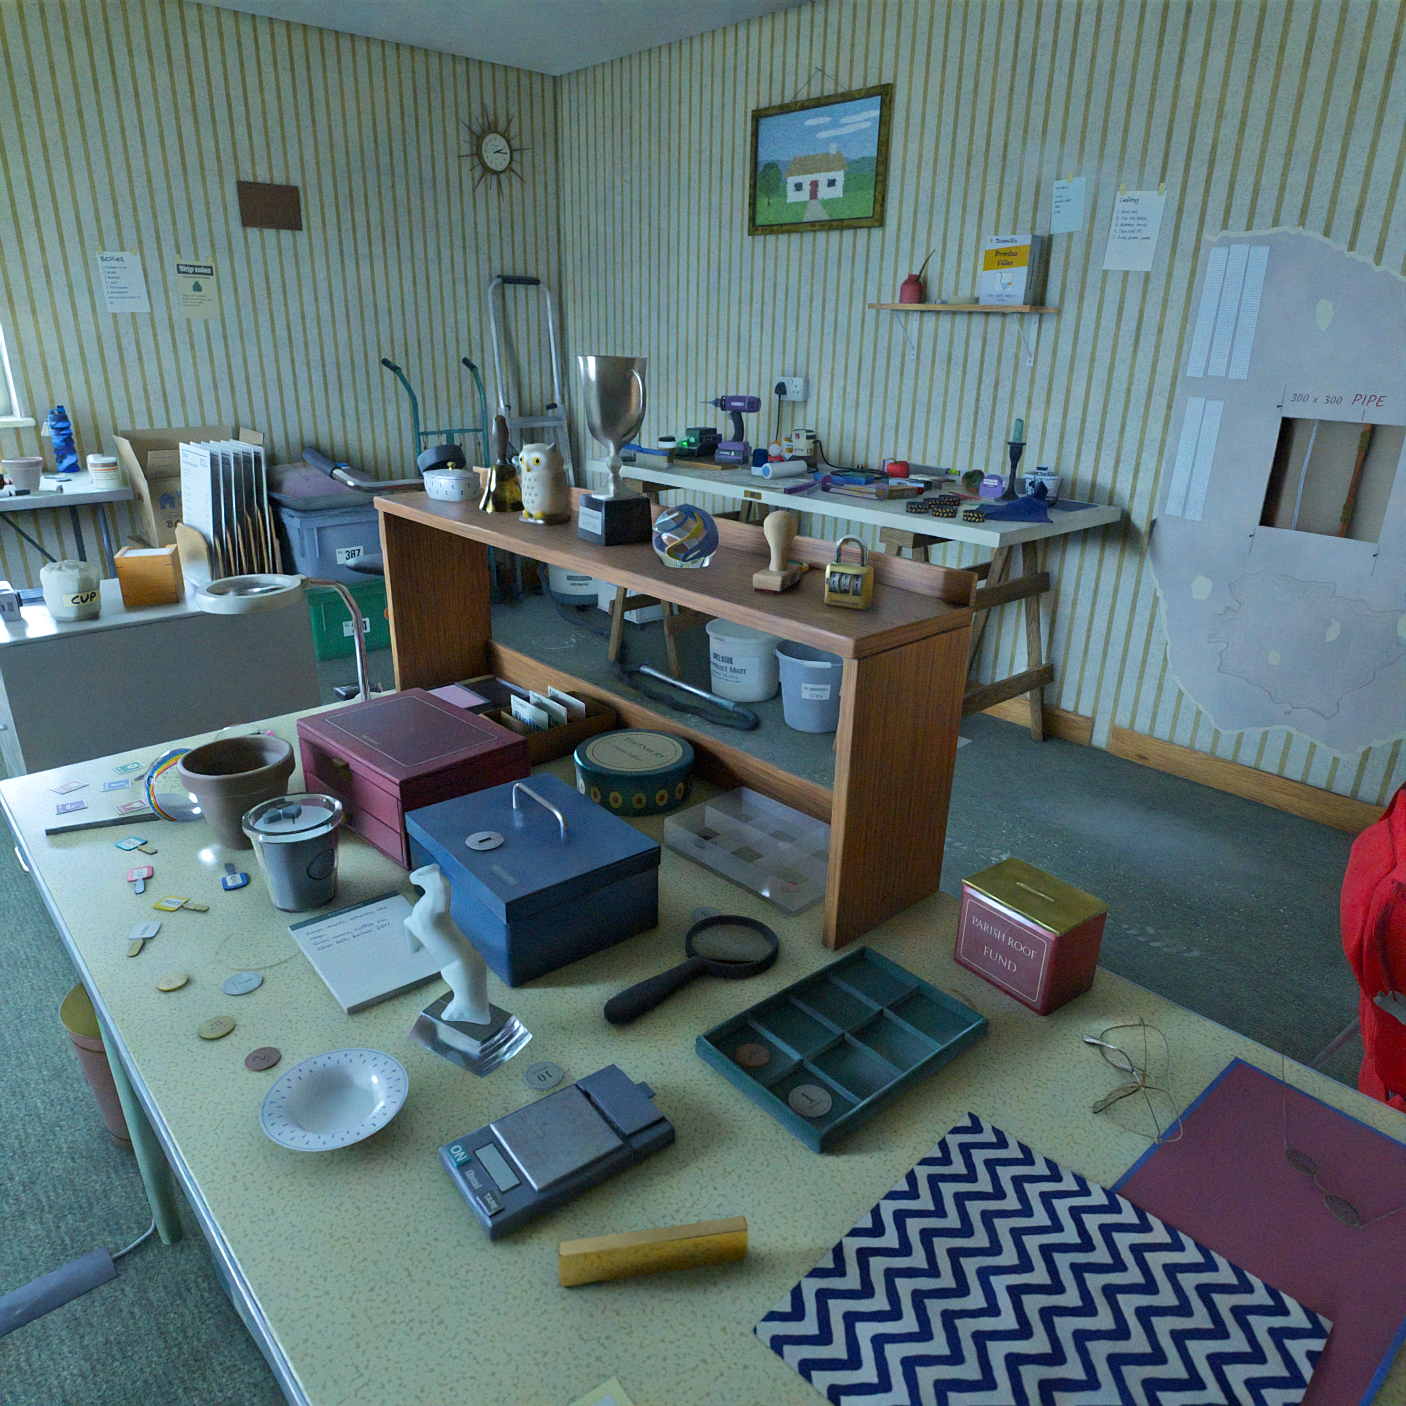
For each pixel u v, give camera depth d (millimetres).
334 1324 546
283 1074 702
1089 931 807
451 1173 634
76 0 3263
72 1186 1521
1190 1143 678
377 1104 685
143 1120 1342
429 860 915
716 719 3372
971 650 3454
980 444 3320
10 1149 1585
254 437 3705
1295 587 2696
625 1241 571
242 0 3470
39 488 3166
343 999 802
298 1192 630
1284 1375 522
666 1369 527
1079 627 3206
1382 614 2553
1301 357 2555
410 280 4310
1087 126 2818
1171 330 2781
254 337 3950
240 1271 576
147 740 2011
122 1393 1223
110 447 3717
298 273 3992
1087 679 3227
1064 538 3173
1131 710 3137
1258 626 2792
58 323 3495
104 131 3422
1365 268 2405
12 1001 1934
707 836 1073
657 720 1267
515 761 1071
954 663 887
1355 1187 643
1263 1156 667
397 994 820
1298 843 2659
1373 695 2613
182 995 813
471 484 1346
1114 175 2795
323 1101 697
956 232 3203
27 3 3180
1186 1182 646
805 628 813
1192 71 2584
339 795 1080
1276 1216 621
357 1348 533
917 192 3274
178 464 3429
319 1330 542
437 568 1463
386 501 1351
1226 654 2877
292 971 847
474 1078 731
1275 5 2411
